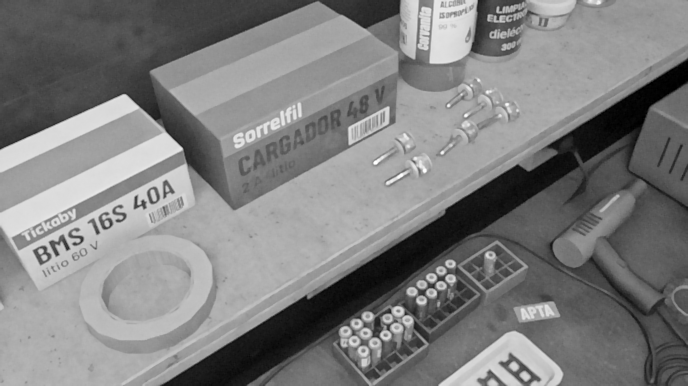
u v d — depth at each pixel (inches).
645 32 27.66
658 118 45.75
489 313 41.66
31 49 20.98
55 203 18.11
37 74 21.55
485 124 23.26
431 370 38.98
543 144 23.28
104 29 22.11
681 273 43.50
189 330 17.70
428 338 39.58
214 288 18.59
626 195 45.72
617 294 42.45
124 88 23.81
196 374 36.37
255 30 22.90
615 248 45.09
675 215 47.06
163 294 18.83
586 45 27.08
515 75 25.75
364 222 20.58
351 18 28.76
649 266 43.96
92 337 17.89
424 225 40.97
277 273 19.26
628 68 25.91
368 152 22.83
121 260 18.90
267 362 40.27
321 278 19.24
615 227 44.49
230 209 21.09
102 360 17.39
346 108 21.67
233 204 20.80
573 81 25.40
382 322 38.32
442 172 22.06
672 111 45.43
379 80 21.95
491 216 48.21
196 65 21.51
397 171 22.14
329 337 40.70
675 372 38.29
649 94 53.71
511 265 43.22
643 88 52.30
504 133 23.37
